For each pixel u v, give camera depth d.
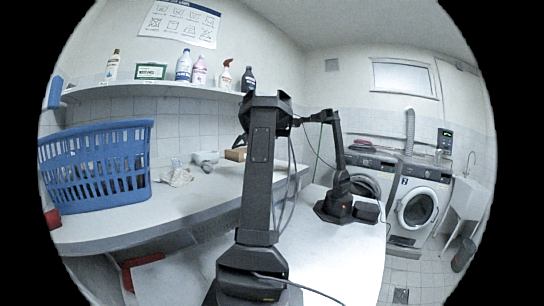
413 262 0.535
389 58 1.022
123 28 0.249
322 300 0.169
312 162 2.037
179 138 0.781
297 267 0.274
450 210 0.544
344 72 1.494
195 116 0.839
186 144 0.825
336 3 0.662
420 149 0.966
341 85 1.568
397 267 0.599
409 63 0.843
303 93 1.916
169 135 0.725
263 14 1.011
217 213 0.380
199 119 0.868
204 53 0.768
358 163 1.068
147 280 0.150
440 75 0.504
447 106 0.561
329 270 0.251
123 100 0.451
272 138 0.201
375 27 0.780
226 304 0.123
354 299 0.147
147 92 0.505
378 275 0.185
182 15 0.515
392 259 0.719
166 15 0.430
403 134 1.116
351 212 0.493
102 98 0.332
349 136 1.616
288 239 0.384
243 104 0.250
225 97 0.854
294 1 0.767
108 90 0.292
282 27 1.249
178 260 0.250
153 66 0.421
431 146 0.843
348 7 0.659
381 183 0.933
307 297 0.184
